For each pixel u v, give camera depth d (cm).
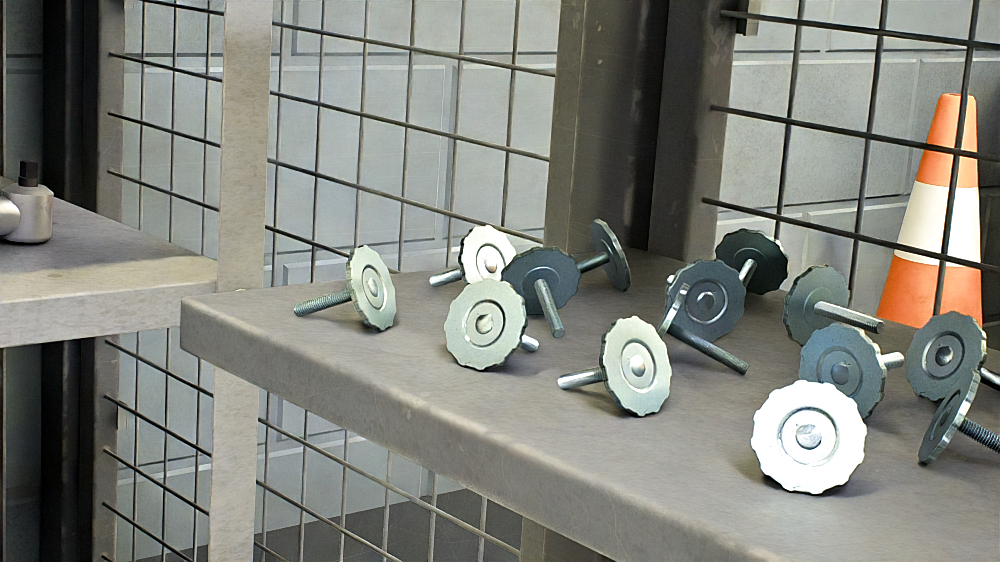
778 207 87.9
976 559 50.4
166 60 157.0
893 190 231.9
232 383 114.0
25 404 155.0
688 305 73.0
